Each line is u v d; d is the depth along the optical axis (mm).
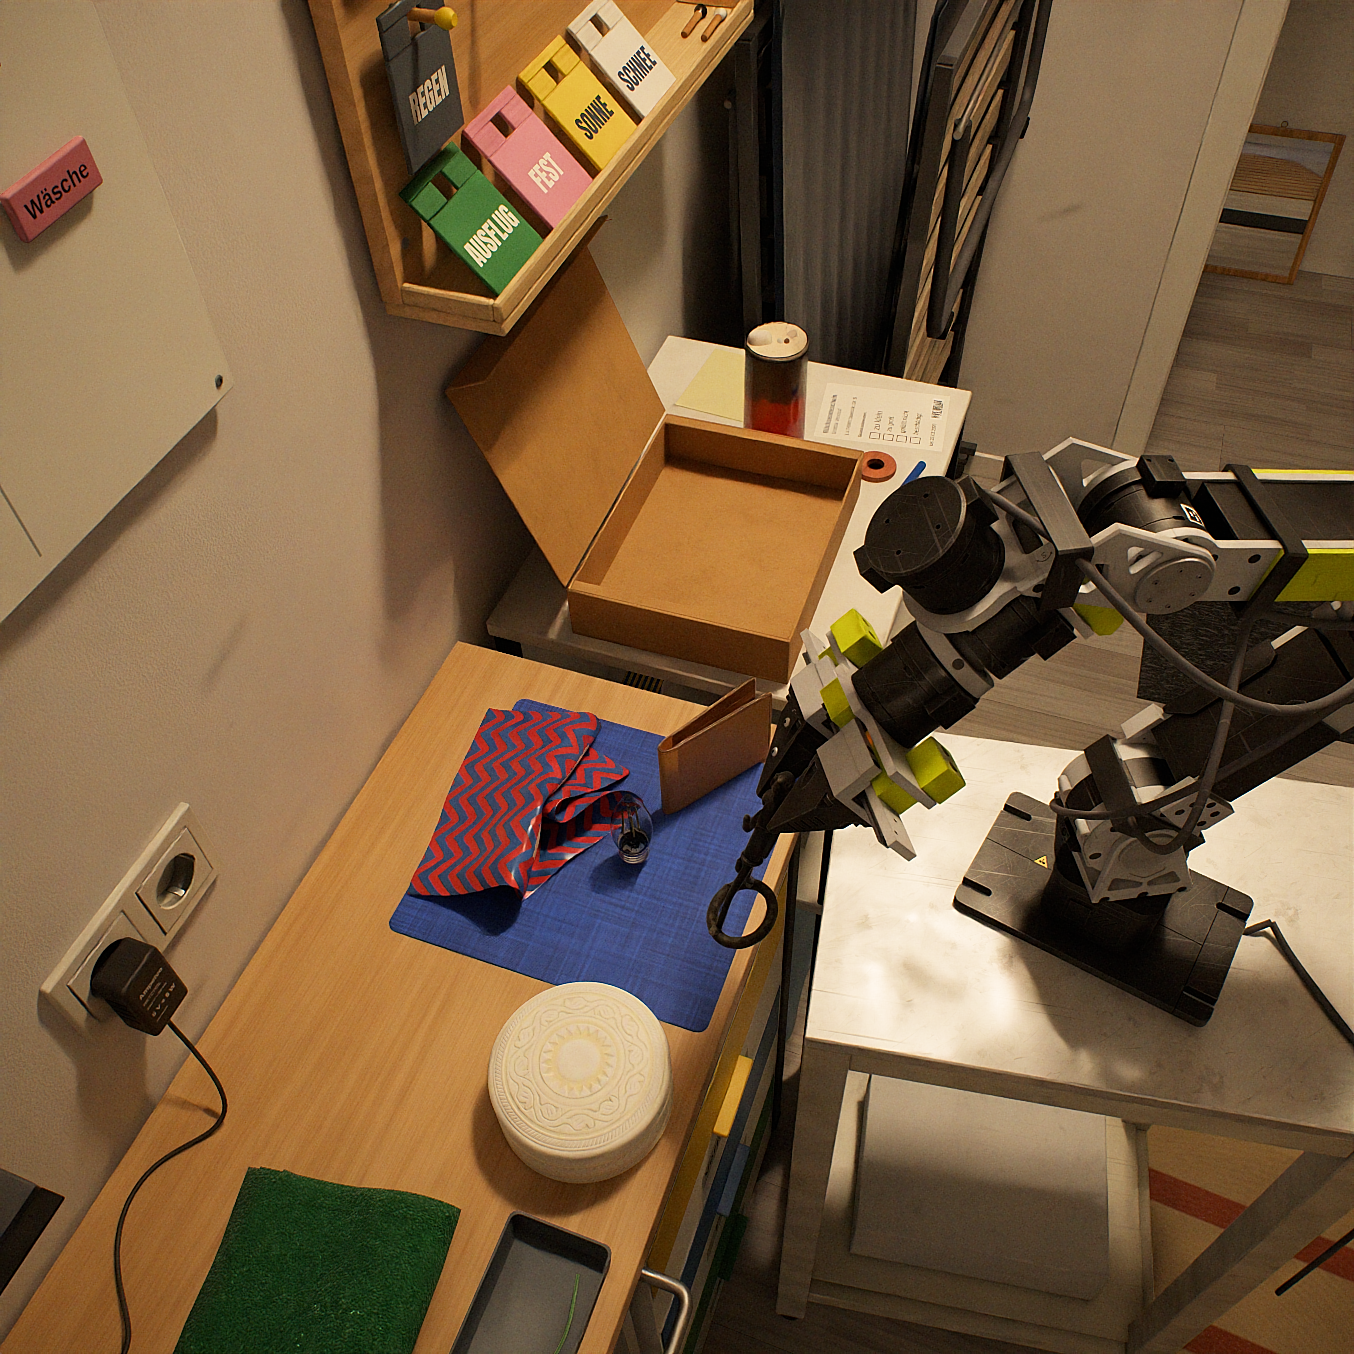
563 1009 879
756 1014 1244
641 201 1386
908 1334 1575
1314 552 653
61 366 637
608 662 1216
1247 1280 1145
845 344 1980
